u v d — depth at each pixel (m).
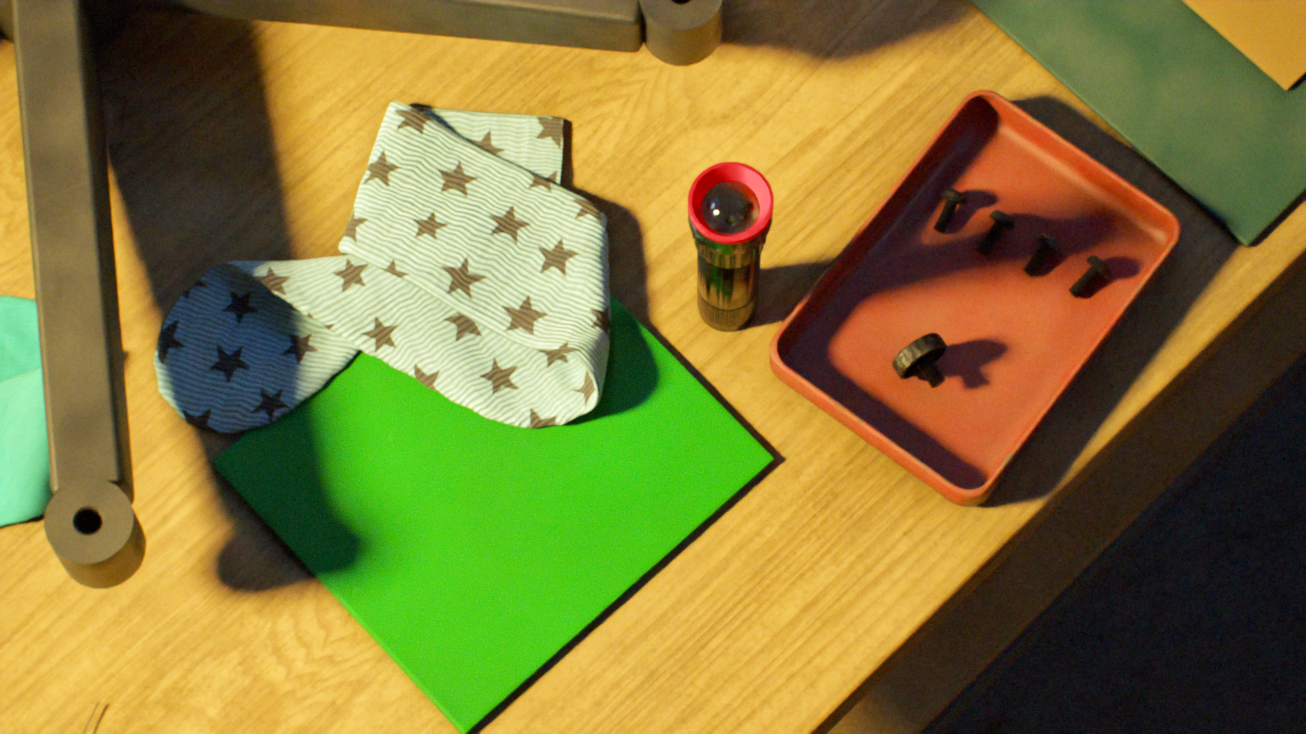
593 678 1.504
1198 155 1.585
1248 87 1.597
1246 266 1.570
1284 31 1.604
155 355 1.556
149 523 1.530
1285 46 1.601
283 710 1.500
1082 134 1.594
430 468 1.533
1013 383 1.548
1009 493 1.532
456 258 1.553
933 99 1.600
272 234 1.578
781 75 1.605
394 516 1.526
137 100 1.602
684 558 1.523
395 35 1.613
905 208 1.577
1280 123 1.591
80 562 1.432
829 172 1.588
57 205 1.502
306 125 1.597
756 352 1.557
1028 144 1.587
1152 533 2.414
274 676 1.505
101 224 1.502
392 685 1.503
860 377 1.549
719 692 1.501
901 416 1.542
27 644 1.511
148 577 1.521
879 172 1.587
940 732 2.190
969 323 1.558
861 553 1.523
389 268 1.551
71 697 1.502
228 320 1.560
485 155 1.584
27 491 1.525
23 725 1.498
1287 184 1.580
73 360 1.473
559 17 1.532
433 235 1.558
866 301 1.562
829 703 1.499
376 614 1.510
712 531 1.527
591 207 1.568
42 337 1.478
